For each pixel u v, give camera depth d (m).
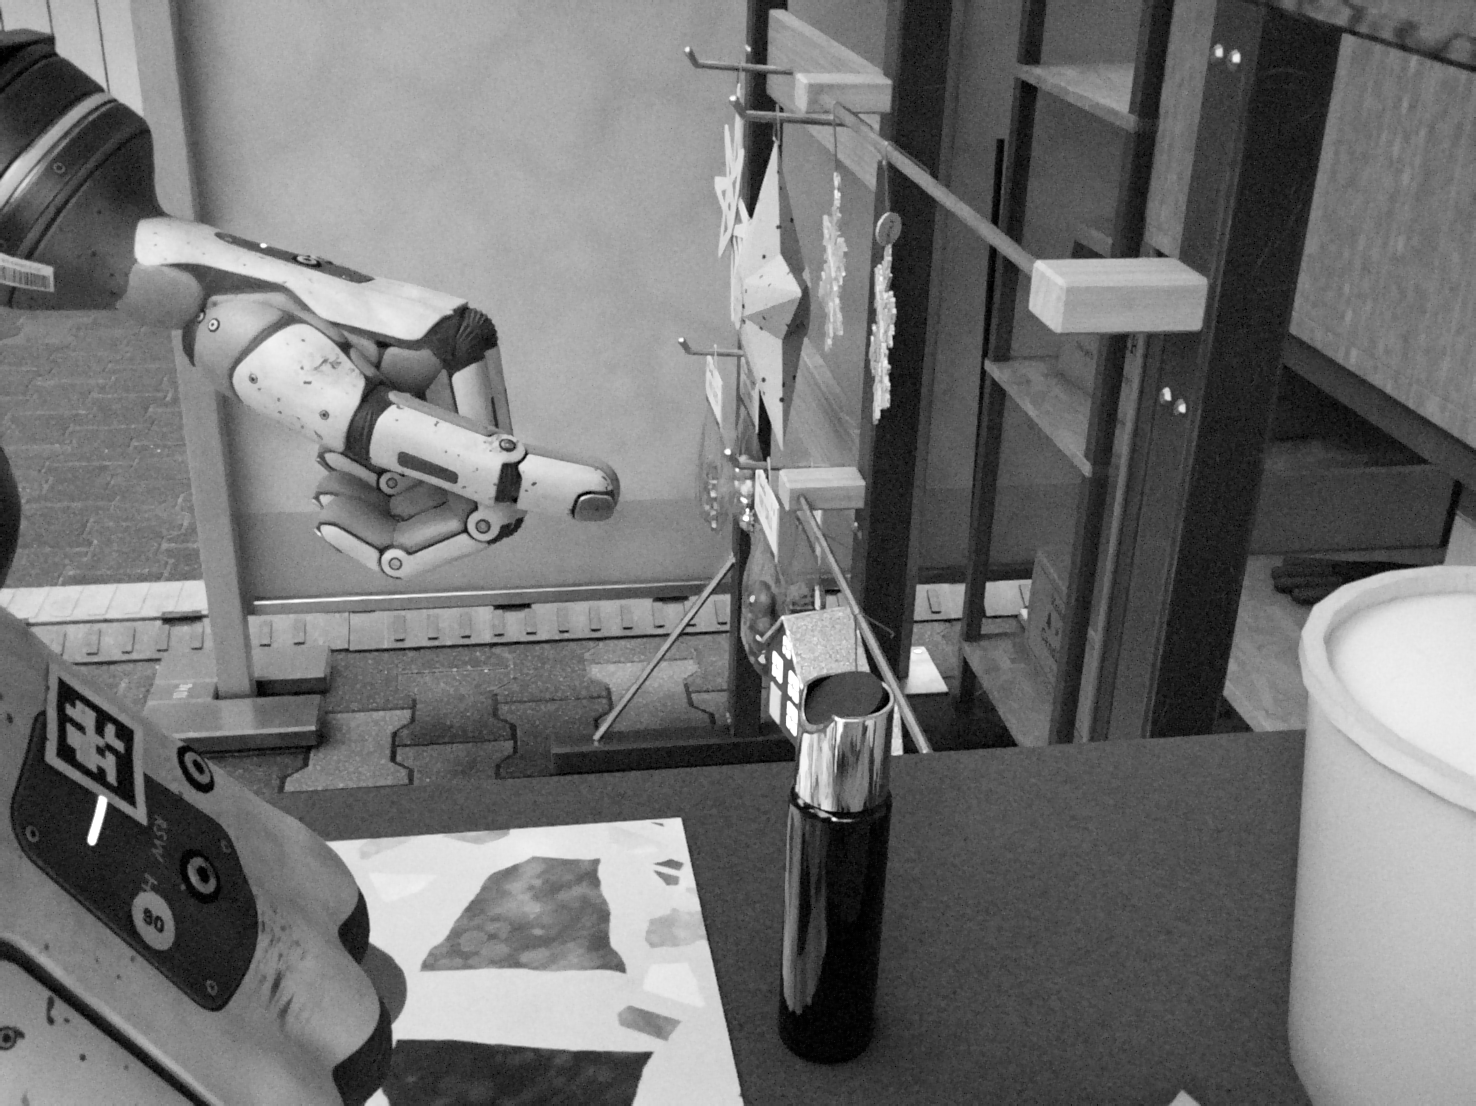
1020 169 1.984
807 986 0.495
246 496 2.147
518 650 2.418
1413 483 2.427
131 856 0.190
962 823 0.634
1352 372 1.282
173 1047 0.183
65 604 2.413
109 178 0.389
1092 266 0.684
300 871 0.226
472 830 0.621
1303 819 0.486
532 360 2.123
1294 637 1.612
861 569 1.331
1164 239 1.576
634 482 2.224
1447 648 0.472
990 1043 0.520
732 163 1.662
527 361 2.123
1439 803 0.409
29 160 0.378
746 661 2.078
